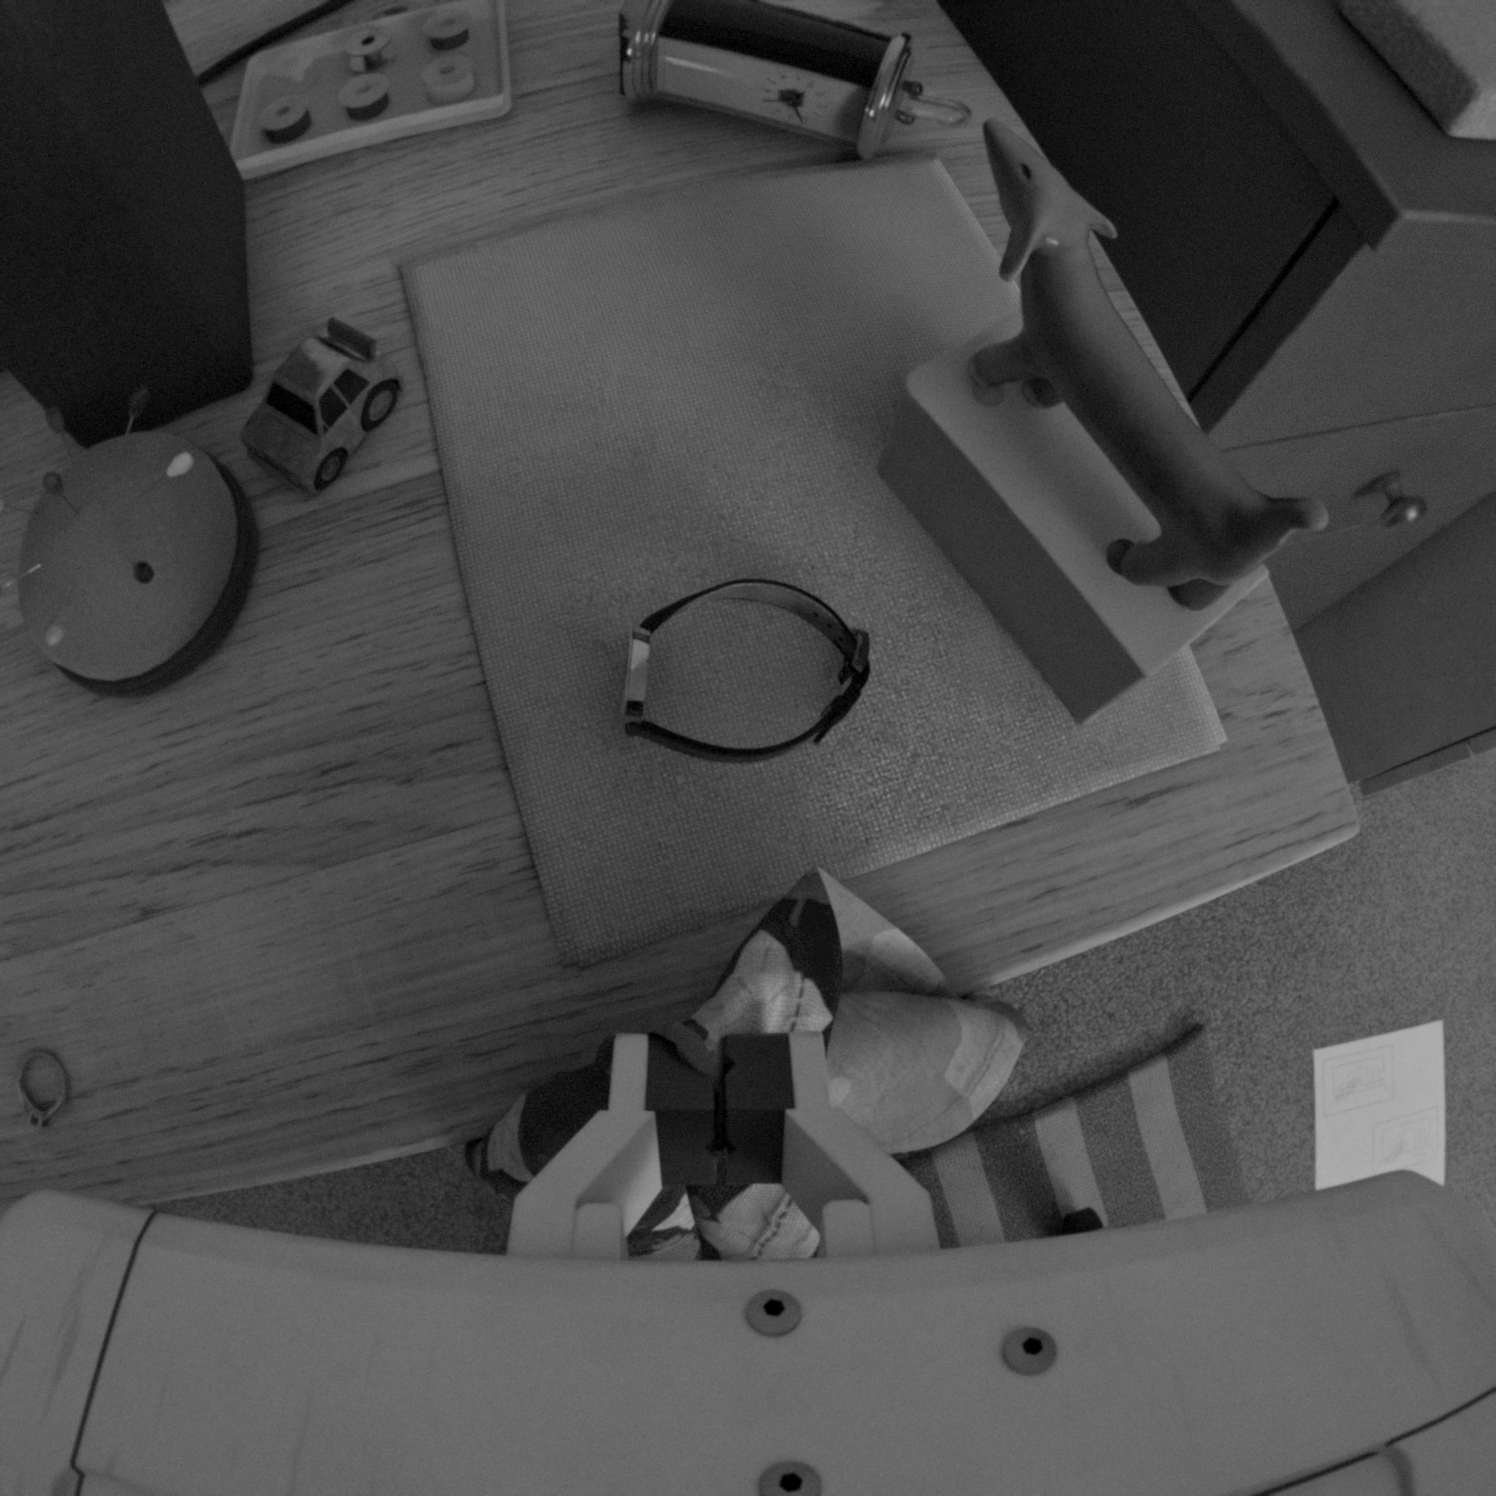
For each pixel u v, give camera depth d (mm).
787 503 299
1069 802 285
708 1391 89
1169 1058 989
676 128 338
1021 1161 959
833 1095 188
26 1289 87
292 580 288
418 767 277
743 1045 147
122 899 263
